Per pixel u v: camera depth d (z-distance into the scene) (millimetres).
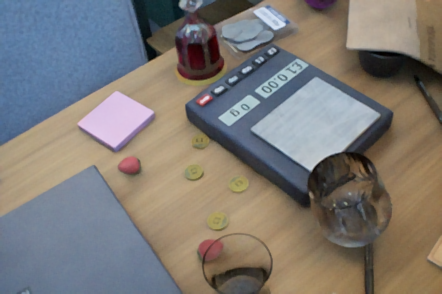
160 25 2036
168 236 569
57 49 848
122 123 675
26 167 654
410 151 615
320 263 531
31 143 681
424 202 567
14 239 550
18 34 795
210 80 721
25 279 517
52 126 698
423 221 551
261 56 698
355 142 591
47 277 517
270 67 687
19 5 763
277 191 595
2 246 546
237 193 599
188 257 550
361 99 635
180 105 701
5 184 638
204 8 1741
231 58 756
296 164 578
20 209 577
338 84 655
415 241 536
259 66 691
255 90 660
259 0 1733
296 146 587
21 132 902
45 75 864
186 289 526
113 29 874
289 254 542
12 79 837
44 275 519
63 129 692
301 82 664
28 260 532
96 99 725
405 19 707
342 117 610
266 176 601
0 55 797
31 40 815
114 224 553
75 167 646
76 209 570
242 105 645
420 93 677
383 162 608
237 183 604
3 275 522
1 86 832
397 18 706
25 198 621
